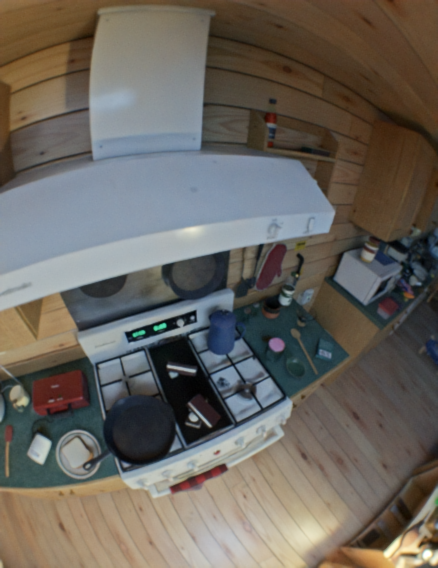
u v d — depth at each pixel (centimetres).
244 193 39.9
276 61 50.7
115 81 28.9
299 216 43.4
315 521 96.4
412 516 63.6
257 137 65.1
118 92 31.0
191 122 42.8
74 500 93.4
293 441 148.9
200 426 75.9
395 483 105.9
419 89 29.4
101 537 75.0
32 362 80.8
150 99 35.2
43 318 74.5
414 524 39.8
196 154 41.5
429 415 150.0
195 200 35.7
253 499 114.6
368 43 19.8
